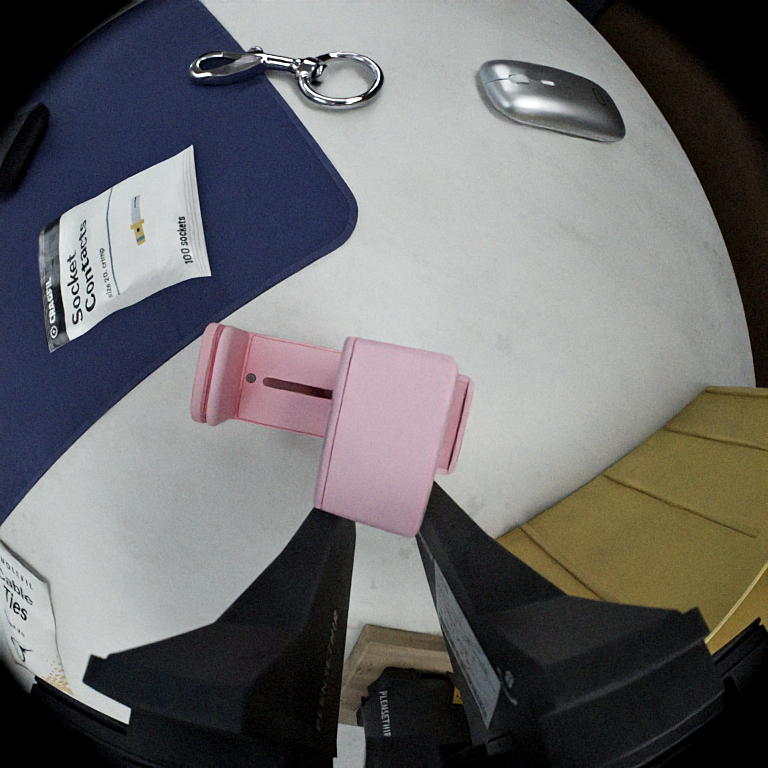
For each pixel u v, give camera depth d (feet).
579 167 0.552
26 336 0.424
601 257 0.569
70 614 0.475
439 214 0.524
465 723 0.387
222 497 0.513
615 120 0.493
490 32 0.502
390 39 0.479
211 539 0.514
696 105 0.547
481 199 0.531
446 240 0.529
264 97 0.455
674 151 0.590
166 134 0.436
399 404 0.230
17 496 0.436
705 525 0.316
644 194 0.578
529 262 0.550
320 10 0.449
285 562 0.211
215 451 0.507
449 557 0.209
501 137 0.527
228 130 0.454
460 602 0.195
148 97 0.416
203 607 0.520
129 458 0.486
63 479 0.466
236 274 0.482
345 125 0.491
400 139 0.505
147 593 0.503
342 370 0.243
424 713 0.404
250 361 0.472
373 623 0.563
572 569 0.396
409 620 0.572
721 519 0.297
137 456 0.488
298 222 0.487
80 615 0.480
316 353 0.483
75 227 0.411
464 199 0.527
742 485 0.319
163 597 0.508
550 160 0.542
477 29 0.498
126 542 0.492
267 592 0.185
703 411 0.553
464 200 0.527
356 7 0.458
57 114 0.369
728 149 0.544
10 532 0.442
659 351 0.604
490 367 0.553
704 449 0.452
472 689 0.180
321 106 0.481
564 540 0.474
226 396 0.418
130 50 0.380
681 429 0.537
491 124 0.522
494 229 0.538
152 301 0.465
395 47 0.483
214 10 0.407
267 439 0.516
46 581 0.457
